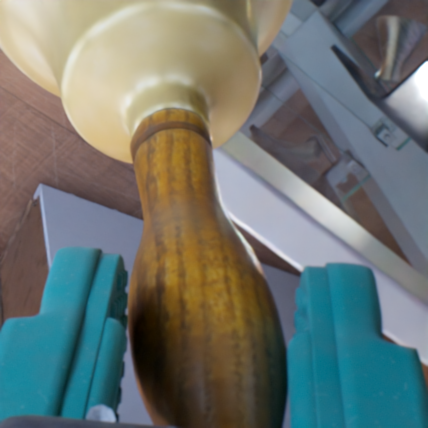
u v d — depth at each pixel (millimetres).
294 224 463
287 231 465
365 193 1522
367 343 152
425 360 500
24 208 1504
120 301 176
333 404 142
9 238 1523
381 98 659
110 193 1501
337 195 1521
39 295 1297
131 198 1506
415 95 655
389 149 802
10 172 1478
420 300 487
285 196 459
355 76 694
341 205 1529
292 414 143
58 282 171
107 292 168
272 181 461
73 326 158
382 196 1526
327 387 145
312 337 156
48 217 1398
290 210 460
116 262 176
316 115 1465
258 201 457
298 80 1441
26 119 1445
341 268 171
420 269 1583
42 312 164
